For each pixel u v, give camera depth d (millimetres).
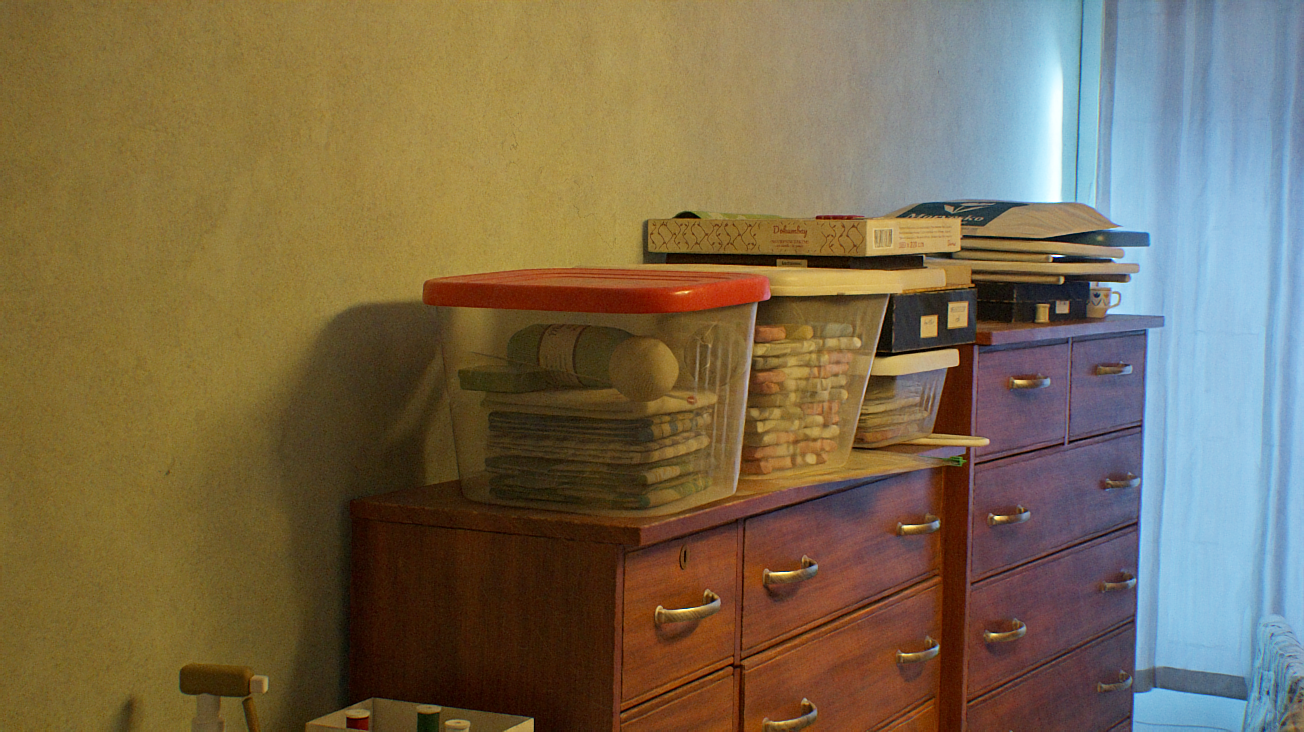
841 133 3856
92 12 2047
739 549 2606
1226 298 4912
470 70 2682
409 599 2426
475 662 2391
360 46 2459
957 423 3332
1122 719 4097
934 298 3113
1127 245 3800
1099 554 3914
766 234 3022
